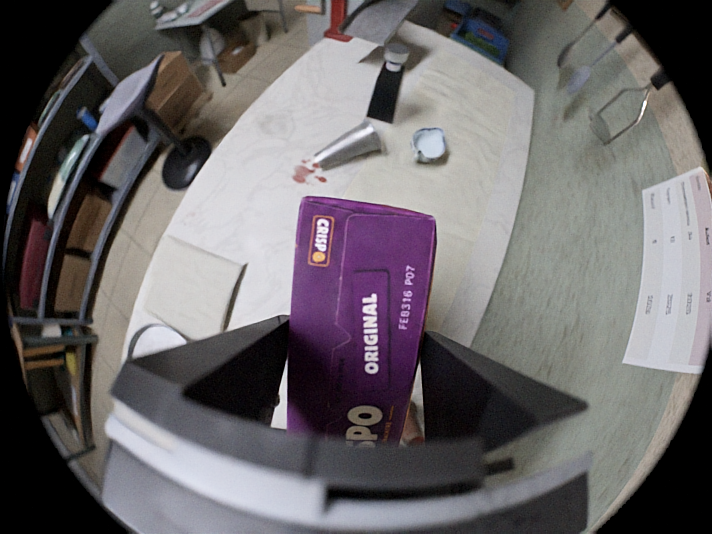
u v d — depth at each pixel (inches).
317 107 19.36
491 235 19.03
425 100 20.48
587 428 5.24
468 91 21.39
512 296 15.81
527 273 15.19
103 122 21.55
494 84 22.22
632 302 5.93
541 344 10.86
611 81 8.23
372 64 20.80
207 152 51.68
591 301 8.57
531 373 10.44
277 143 18.52
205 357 2.03
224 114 55.34
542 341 10.90
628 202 7.38
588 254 9.87
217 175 17.70
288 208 17.83
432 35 22.87
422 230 4.43
